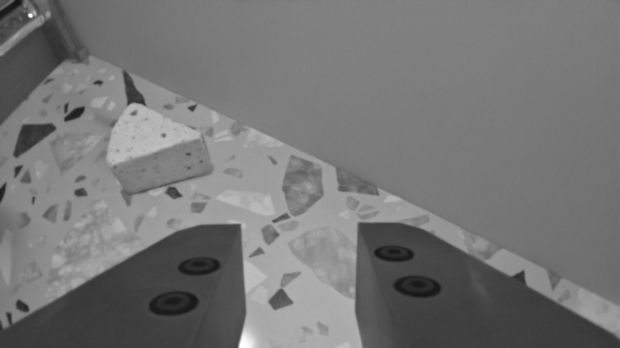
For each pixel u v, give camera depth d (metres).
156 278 0.077
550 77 0.262
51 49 1.048
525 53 0.260
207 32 0.429
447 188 0.422
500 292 0.070
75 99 0.575
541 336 0.056
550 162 0.319
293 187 0.492
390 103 0.373
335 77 0.385
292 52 0.388
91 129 0.545
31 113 0.566
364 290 0.095
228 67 0.460
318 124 0.456
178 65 0.511
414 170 0.429
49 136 0.542
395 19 0.300
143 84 0.583
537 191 0.353
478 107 0.321
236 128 0.537
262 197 0.487
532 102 0.287
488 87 0.301
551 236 0.386
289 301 0.425
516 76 0.279
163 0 0.422
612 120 0.254
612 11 0.199
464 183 0.402
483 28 0.265
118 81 0.589
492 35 0.265
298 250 0.453
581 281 0.410
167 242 0.095
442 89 0.328
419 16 0.286
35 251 0.453
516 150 0.332
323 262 0.446
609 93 0.240
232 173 0.504
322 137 0.471
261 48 0.406
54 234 0.465
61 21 0.565
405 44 0.313
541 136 0.305
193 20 0.424
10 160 0.523
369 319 0.087
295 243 0.457
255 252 0.453
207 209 0.480
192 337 0.059
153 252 0.090
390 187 0.477
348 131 0.438
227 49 0.435
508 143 0.331
